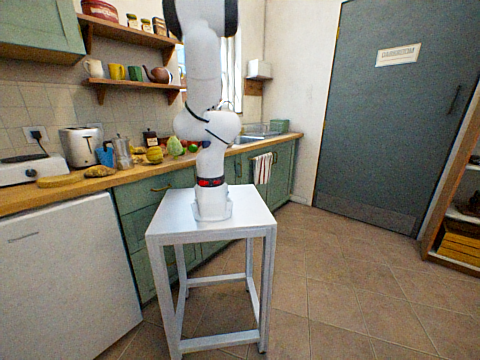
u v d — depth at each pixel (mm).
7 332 658
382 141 1733
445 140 1470
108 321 923
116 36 1139
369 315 1123
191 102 607
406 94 1548
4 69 908
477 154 1365
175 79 1542
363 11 1590
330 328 1060
